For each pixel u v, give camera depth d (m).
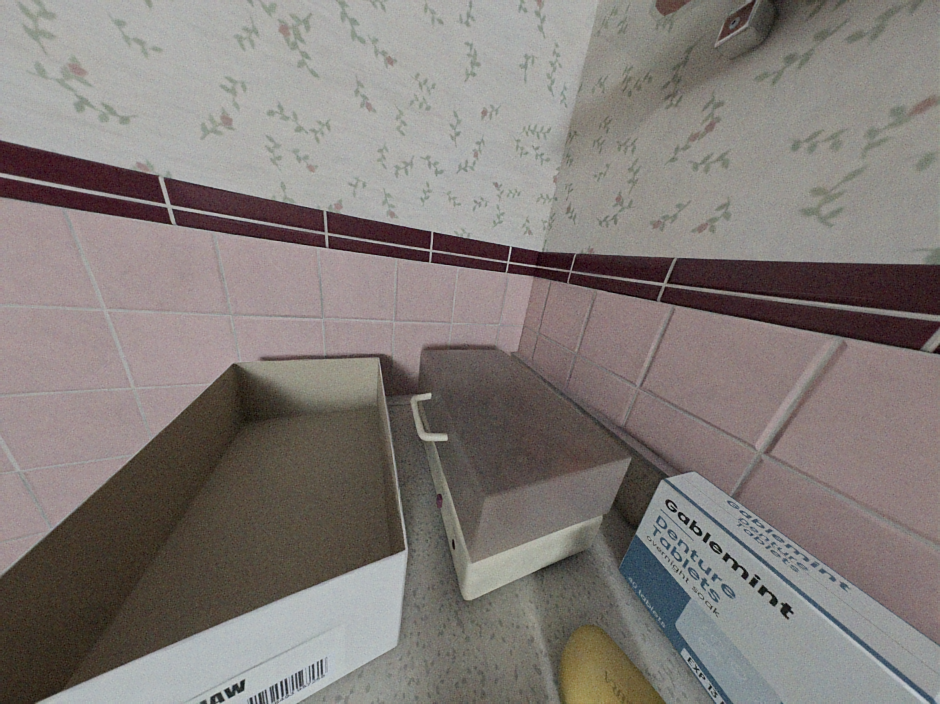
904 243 0.172
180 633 0.182
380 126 0.345
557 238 0.460
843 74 0.195
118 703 0.115
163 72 0.273
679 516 0.205
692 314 0.263
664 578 0.216
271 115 0.307
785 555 0.173
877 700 0.134
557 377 0.447
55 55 0.252
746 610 0.172
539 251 0.497
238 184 0.317
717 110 0.256
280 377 0.363
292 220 0.339
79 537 0.162
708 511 0.195
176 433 0.235
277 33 0.289
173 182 0.293
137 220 0.295
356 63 0.317
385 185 0.370
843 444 0.186
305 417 0.391
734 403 0.235
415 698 0.170
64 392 0.326
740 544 0.175
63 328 0.306
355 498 0.281
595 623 0.216
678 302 0.273
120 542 0.187
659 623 0.221
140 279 0.312
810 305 0.196
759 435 0.221
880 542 0.176
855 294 0.181
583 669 0.172
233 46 0.282
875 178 0.181
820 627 0.146
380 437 0.362
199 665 0.124
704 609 0.192
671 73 0.295
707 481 0.224
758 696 0.169
